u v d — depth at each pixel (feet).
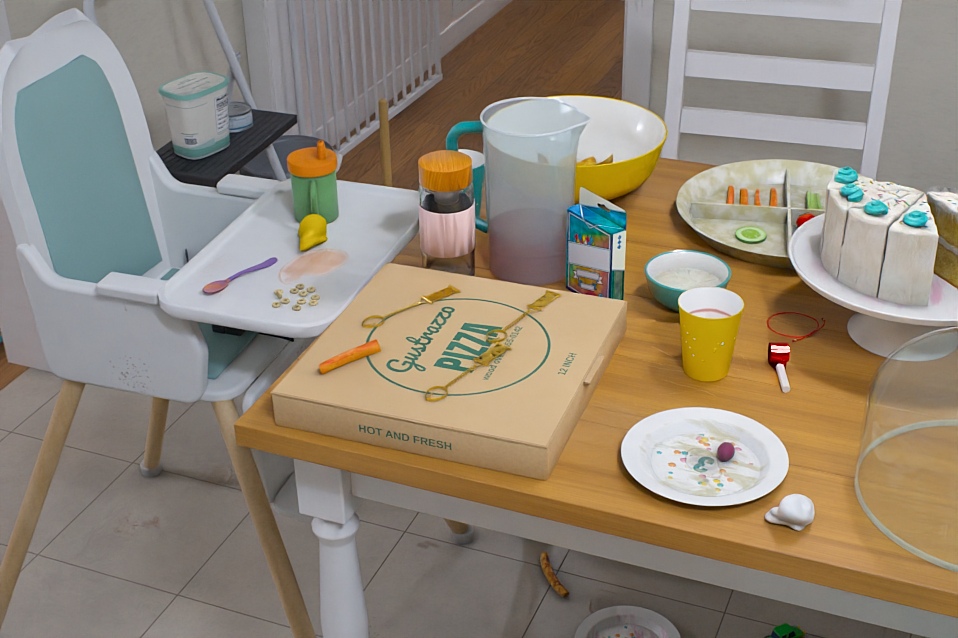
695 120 8.659
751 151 10.551
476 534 8.439
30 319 9.958
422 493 5.293
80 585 8.109
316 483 5.387
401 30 13.755
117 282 6.321
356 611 5.757
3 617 7.481
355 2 13.620
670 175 7.058
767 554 4.525
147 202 7.383
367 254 6.594
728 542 4.564
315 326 5.948
